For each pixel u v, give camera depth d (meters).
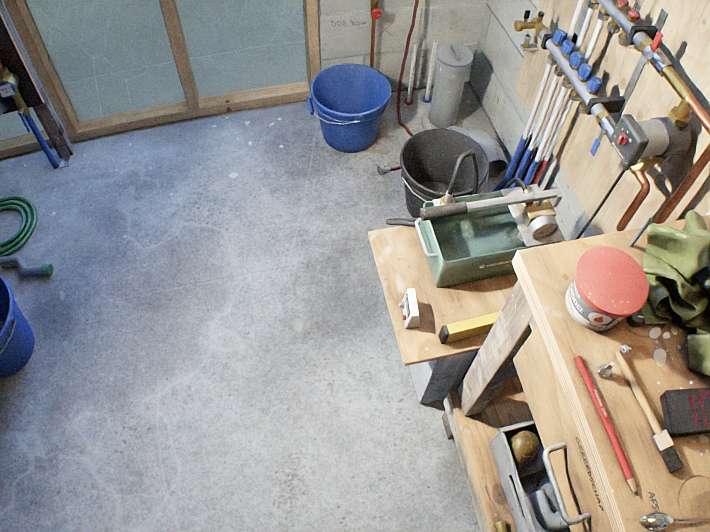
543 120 1.544
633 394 0.676
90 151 2.072
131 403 1.541
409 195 1.813
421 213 1.163
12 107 1.765
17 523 1.330
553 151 1.684
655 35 1.078
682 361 0.700
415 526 1.380
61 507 1.367
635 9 1.054
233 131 2.127
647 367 0.696
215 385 1.580
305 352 1.643
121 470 1.435
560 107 1.435
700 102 1.002
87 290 1.738
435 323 1.241
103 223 1.883
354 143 2.013
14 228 1.869
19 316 1.508
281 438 1.503
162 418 1.522
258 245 1.843
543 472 1.216
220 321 1.691
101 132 2.104
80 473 1.423
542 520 1.123
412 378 1.600
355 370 1.615
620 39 1.125
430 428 1.525
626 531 0.582
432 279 1.302
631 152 1.032
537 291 0.757
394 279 1.300
